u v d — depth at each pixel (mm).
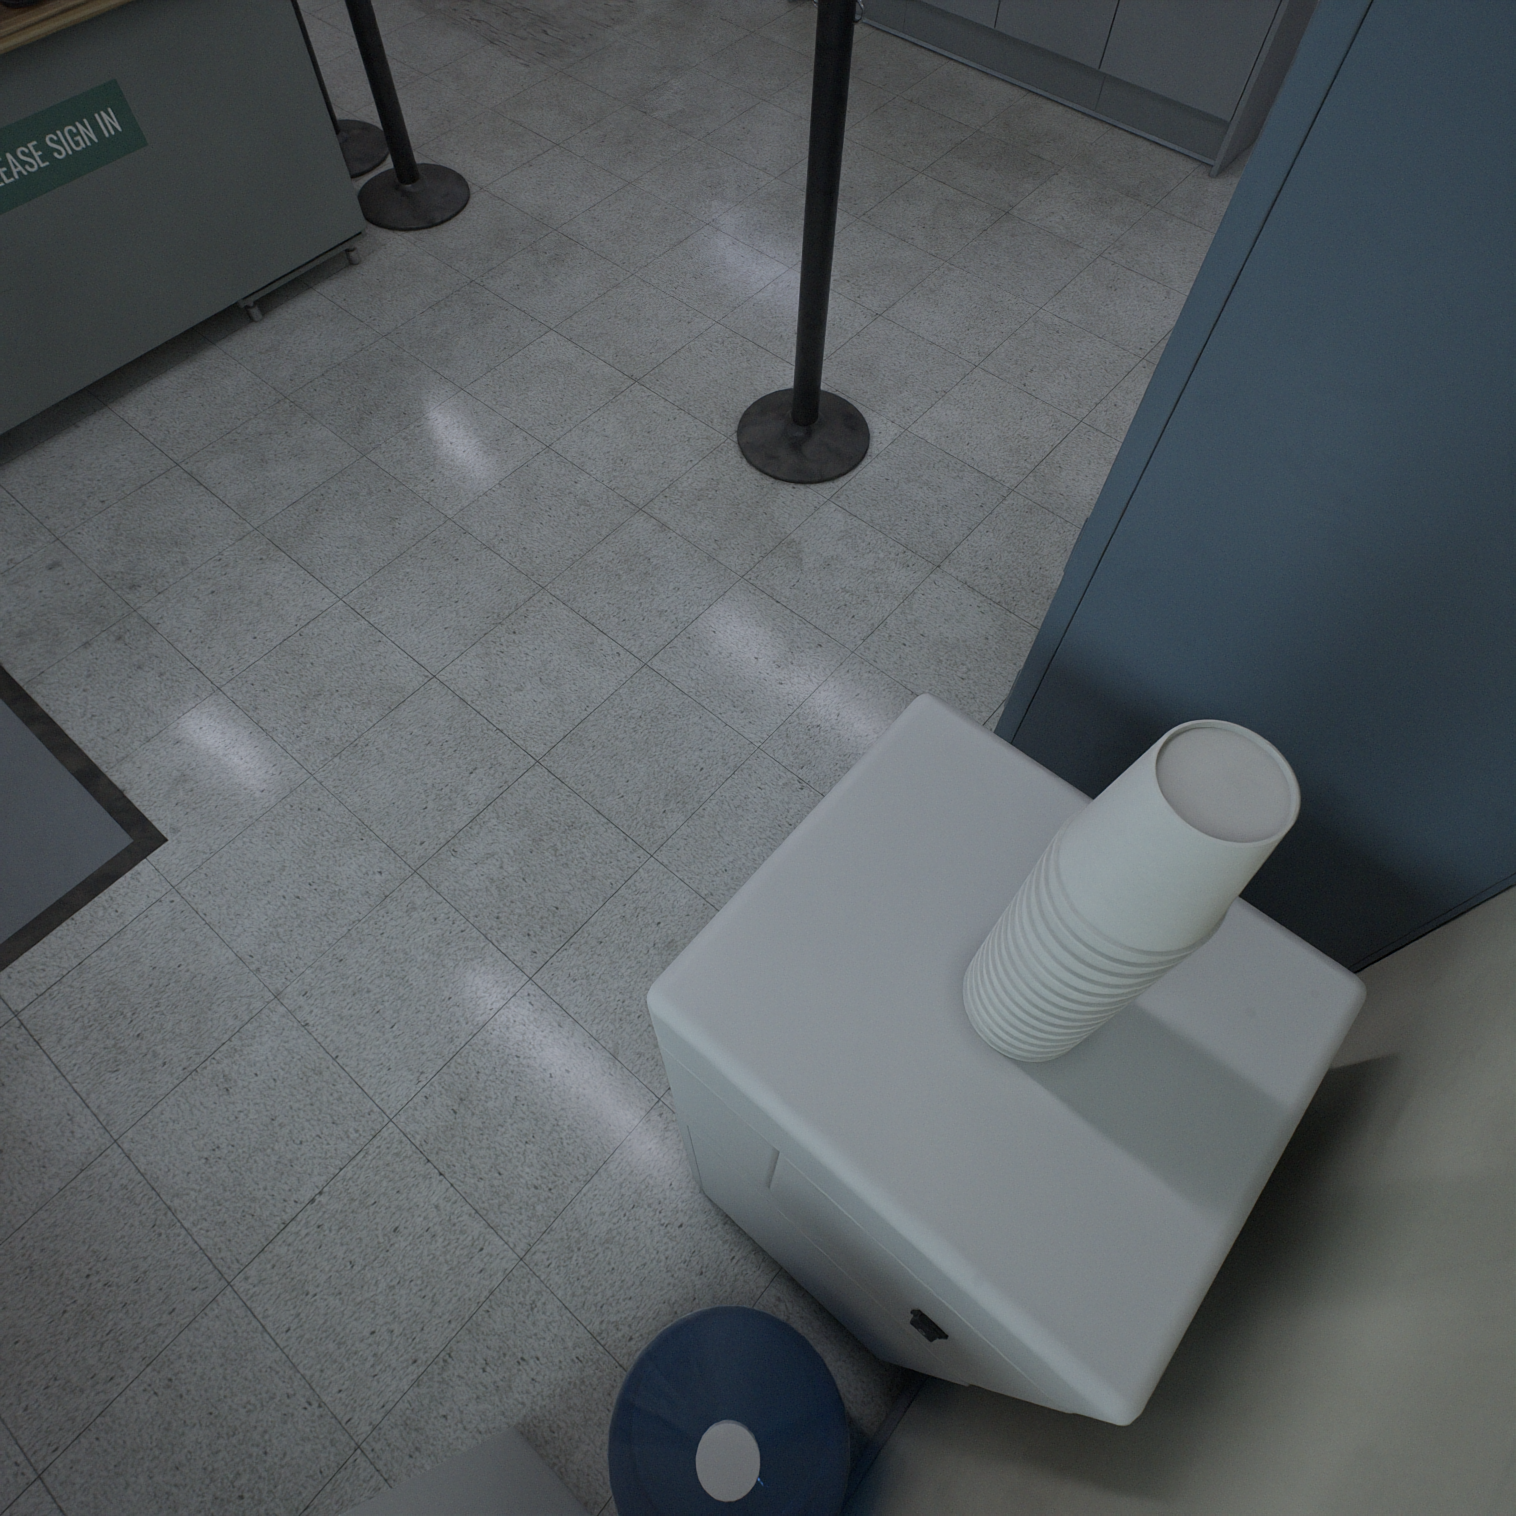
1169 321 2575
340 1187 1519
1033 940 492
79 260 2115
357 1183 1522
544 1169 1534
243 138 2227
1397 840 731
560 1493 1281
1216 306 557
